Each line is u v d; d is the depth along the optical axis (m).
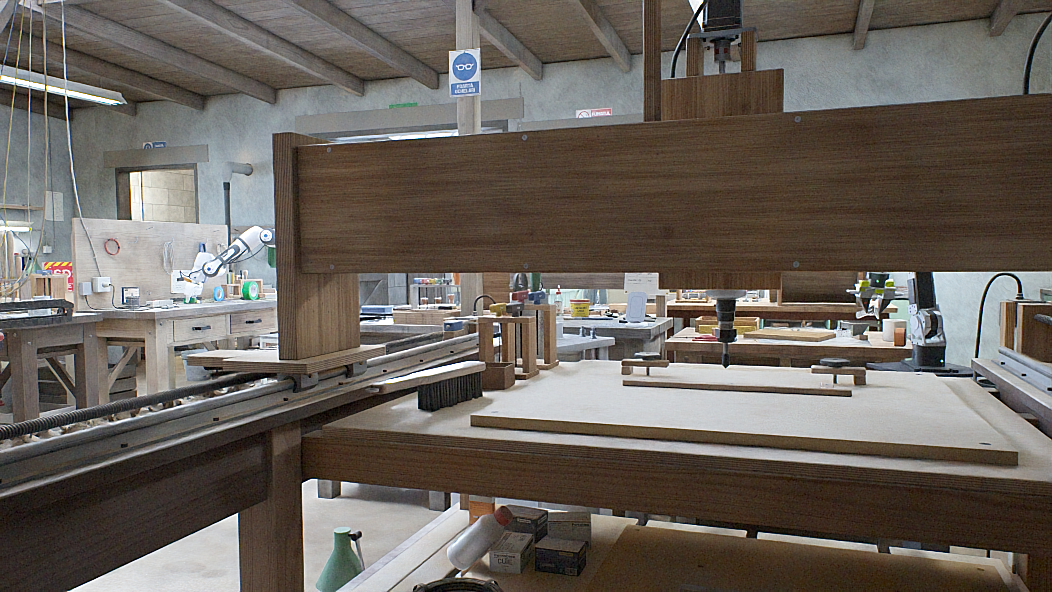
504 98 6.540
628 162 1.032
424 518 3.374
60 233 8.096
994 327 5.417
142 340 4.408
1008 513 0.910
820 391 1.341
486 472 1.134
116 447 0.906
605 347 2.742
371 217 1.169
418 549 1.701
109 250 4.572
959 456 0.982
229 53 6.280
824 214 0.954
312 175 1.200
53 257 8.023
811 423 1.123
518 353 2.050
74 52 6.255
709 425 1.116
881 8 5.188
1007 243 0.890
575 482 1.088
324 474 1.229
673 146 1.011
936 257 0.915
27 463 0.807
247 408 1.119
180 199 9.631
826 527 0.979
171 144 7.757
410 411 1.330
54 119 8.025
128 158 7.944
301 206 1.210
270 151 7.365
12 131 7.607
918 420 1.138
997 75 5.326
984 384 5.087
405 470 1.179
